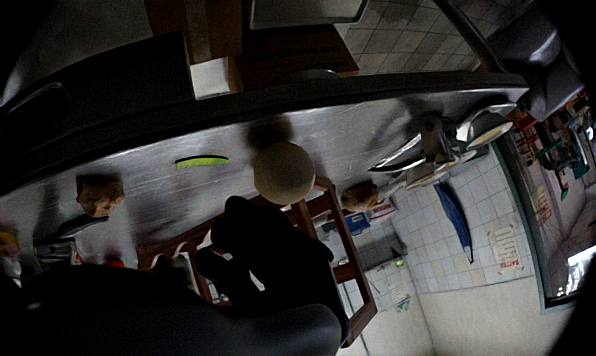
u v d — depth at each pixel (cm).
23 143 24.1
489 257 228.1
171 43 32.8
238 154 37.4
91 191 28.5
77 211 34.5
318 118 35.5
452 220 266.6
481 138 56.3
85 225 37.0
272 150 34.8
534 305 172.6
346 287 339.3
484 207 227.2
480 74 43.8
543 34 90.8
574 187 536.1
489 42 119.6
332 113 35.4
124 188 34.3
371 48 155.6
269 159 34.2
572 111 564.9
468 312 261.4
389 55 166.6
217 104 30.8
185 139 29.6
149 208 43.7
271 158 34.2
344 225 57.8
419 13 133.4
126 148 27.1
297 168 34.5
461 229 255.4
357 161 57.3
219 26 68.0
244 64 88.8
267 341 6.2
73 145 25.8
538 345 157.5
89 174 27.8
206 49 74.0
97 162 26.5
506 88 45.1
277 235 14.2
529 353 167.4
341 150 48.6
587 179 548.8
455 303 281.6
